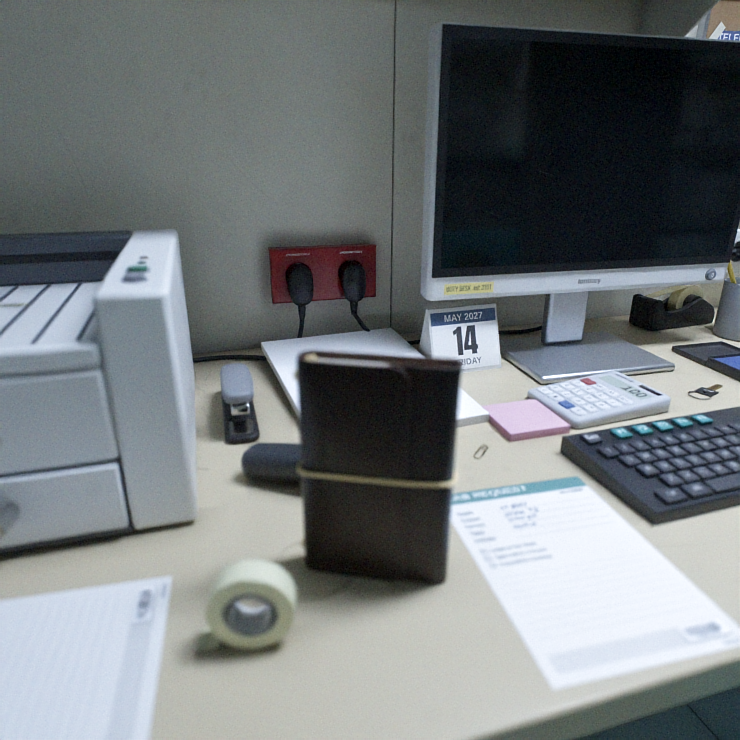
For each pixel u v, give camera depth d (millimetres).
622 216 808
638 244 831
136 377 428
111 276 455
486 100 702
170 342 427
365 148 865
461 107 697
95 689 340
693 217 839
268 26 772
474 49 677
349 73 822
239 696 336
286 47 787
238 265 870
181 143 790
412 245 941
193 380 728
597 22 901
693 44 746
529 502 522
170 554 453
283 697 336
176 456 460
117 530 468
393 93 852
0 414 409
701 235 854
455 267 769
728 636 380
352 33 805
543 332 903
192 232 835
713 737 1097
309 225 880
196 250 845
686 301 1039
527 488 544
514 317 1048
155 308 415
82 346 410
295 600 372
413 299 976
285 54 789
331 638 377
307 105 820
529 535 478
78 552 455
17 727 317
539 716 326
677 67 751
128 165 781
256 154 823
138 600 405
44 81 721
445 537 409
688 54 748
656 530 486
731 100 788
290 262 854
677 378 809
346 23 798
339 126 843
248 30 766
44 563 442
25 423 417
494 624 388
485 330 833
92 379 420
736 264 1109
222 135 802
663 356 895
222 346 907
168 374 435
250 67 782
